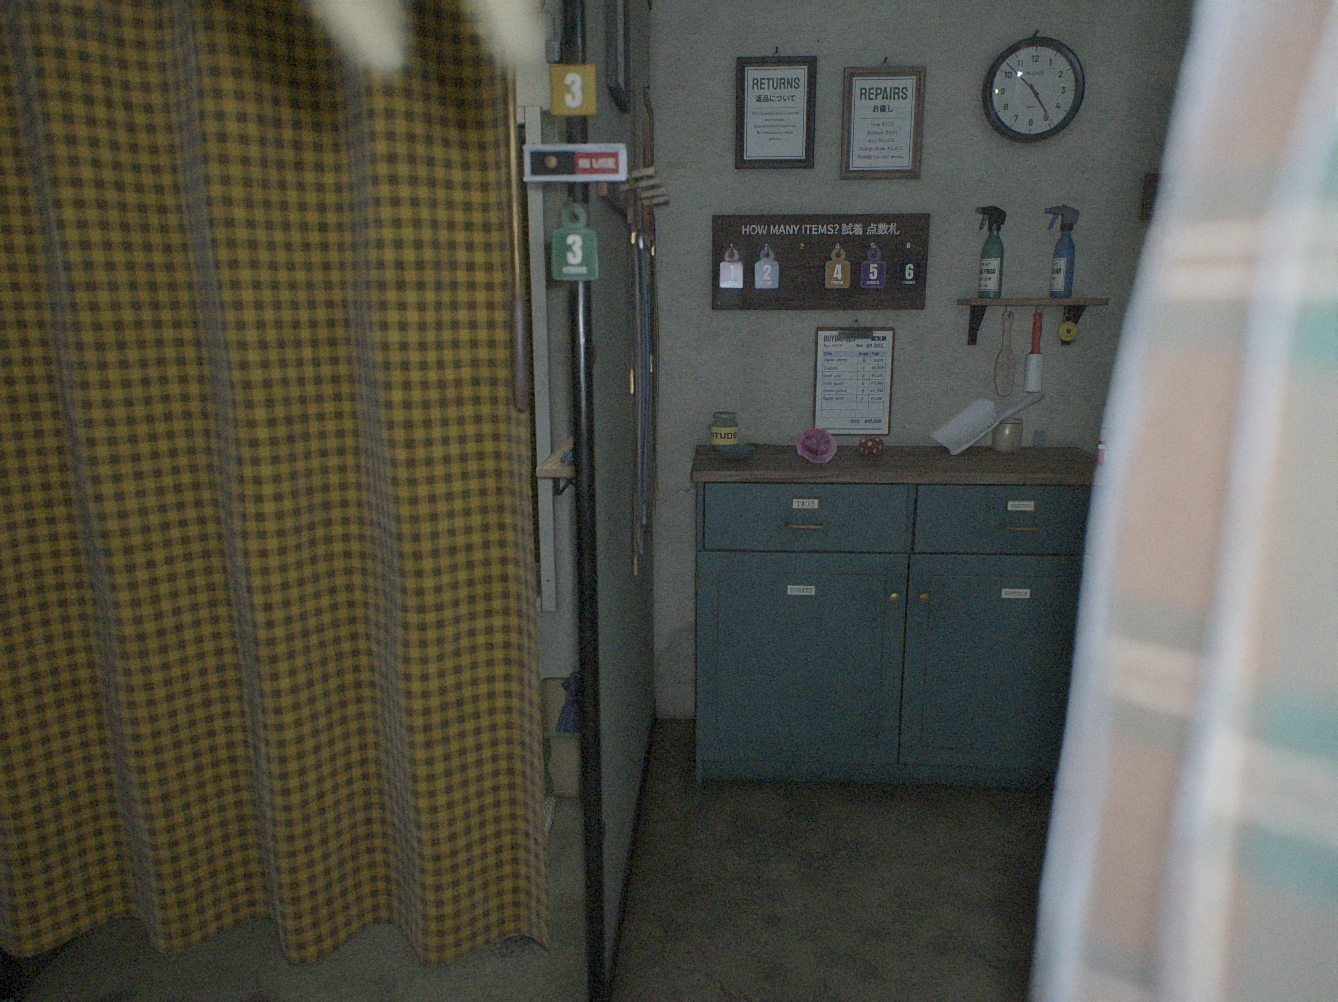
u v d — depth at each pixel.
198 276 1.455
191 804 1.616
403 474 1.414
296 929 1.594
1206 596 0.256
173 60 1.388
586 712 1.522
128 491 1.468
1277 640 0.204
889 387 2.621
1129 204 2.487
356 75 1.309
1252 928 0.219
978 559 2.294
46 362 1.512
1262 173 0.226
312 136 1.407
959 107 2.459
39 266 1.474
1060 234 2.513
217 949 1.864
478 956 1.842
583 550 1.462
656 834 2.261
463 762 1.562
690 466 2.710
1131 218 2.494
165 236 1.449
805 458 2.451
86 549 1.575
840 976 1.786
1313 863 0.208
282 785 1.536
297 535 1.487
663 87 2.490
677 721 2.865
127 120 1.397
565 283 2.617
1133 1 2.381
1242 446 0.241
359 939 1.892
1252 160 0.228
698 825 2.299
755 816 2.338
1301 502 0.195
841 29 2.434
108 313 1.403
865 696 2.385
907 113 2.461
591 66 1.301
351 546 1.557
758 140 2.497
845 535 2.300
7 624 1.536
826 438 2.409
